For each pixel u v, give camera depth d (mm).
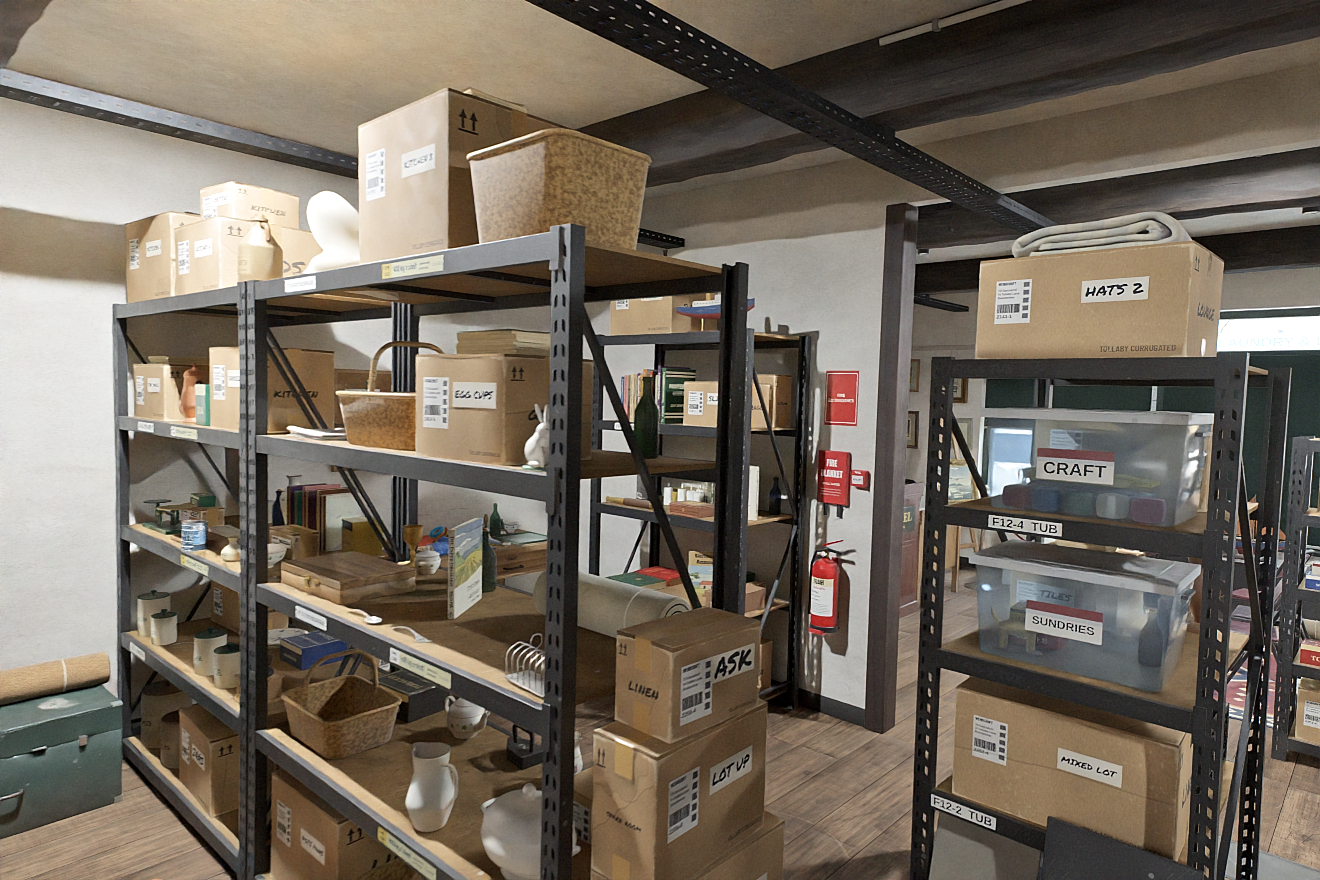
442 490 5091
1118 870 2171
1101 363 2187
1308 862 3236
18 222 3491
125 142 3753
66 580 3688
